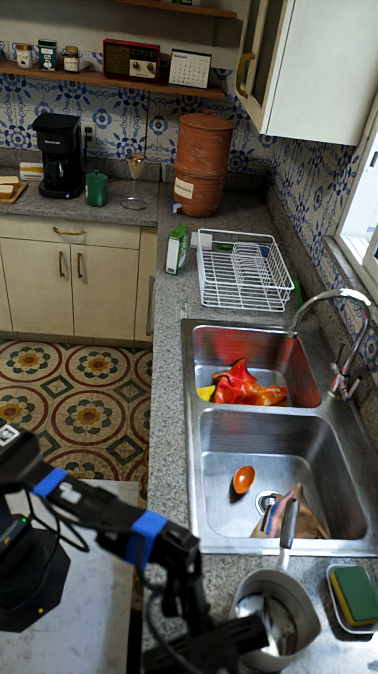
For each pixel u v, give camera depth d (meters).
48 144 2.038
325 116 1.383
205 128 1.939
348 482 1.104
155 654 0.521
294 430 1.284
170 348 1.407
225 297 1.677
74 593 0.906
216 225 2.178
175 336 1.457
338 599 0.848
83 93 2.267
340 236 1.549
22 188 2.217
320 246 1.708
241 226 2.204
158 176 2.523
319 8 1.209
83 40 2.124
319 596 0.869
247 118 2.366
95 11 2.054
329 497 1.187
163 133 2.400
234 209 2.365
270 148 2.466
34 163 2.355
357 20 1.229
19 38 2.110
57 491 0.590
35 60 2.169
